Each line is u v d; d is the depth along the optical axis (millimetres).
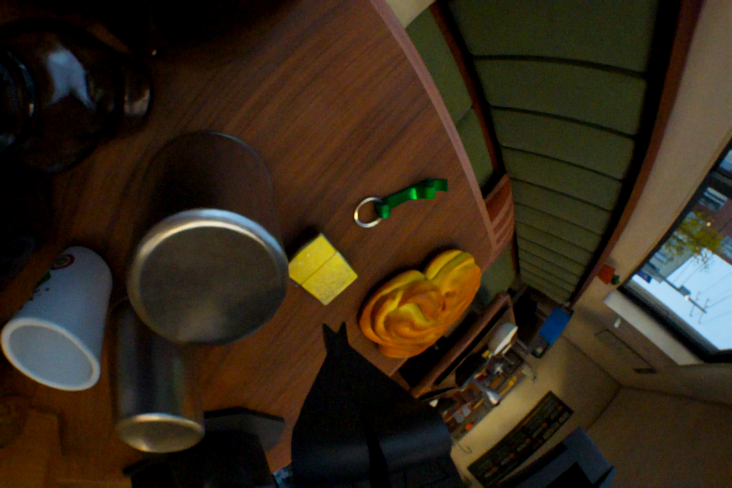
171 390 86
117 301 103
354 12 101
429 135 178
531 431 2165
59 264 59
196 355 121
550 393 2256
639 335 893
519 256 1282
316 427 56
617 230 509
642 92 207
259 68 96
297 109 119
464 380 591
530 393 2413
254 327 78
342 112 133
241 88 97
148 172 82
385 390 75
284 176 135
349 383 79
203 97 89
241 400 214
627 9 123
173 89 78
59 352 53
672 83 140
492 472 2149
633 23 132
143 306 51
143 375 80
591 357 2082
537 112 457
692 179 250
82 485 132
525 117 486
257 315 77
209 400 188
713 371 328
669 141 262
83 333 53
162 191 57
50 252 63
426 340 260
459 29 381
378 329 227
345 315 233
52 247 64
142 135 79
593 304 1223
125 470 152
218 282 64
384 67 130
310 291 174
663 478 392
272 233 68
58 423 82
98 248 85
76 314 54
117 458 141
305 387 265
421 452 51
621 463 799
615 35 170
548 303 2027
